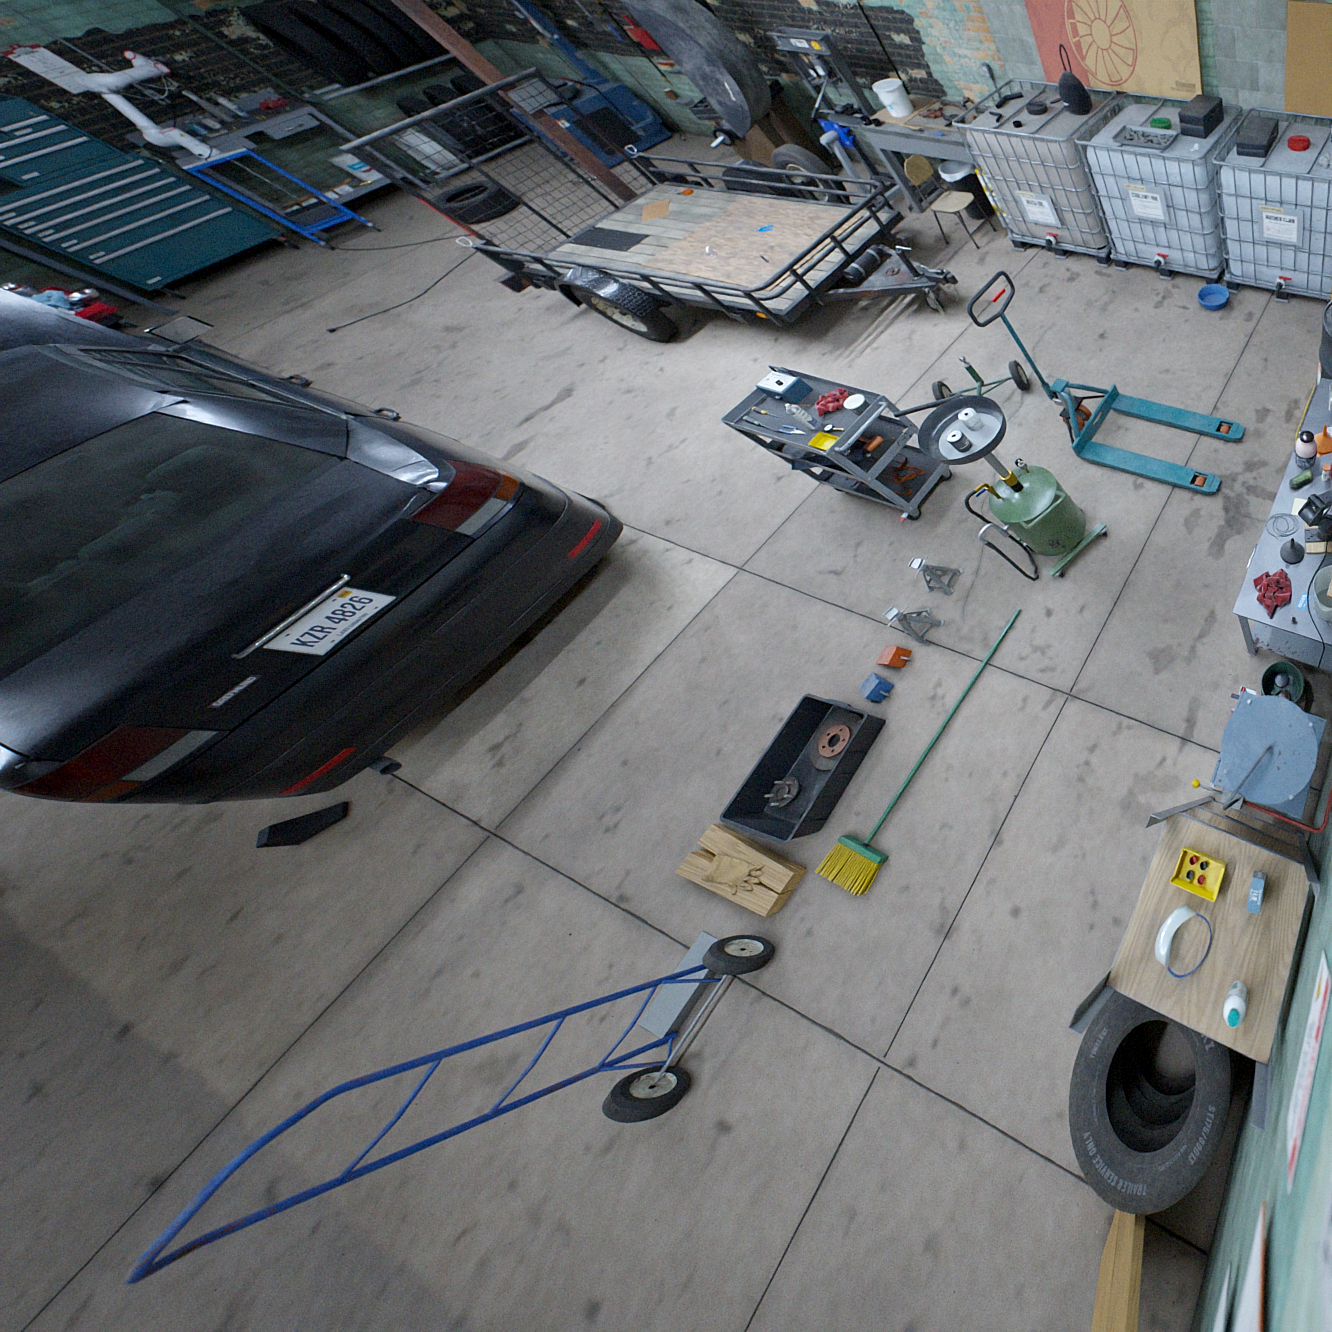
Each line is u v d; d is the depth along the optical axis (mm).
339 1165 2003
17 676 1953
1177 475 3545
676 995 2238
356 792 2700
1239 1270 1147
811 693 2909
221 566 2182
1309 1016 1118
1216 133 4055
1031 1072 2089
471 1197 1951
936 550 3374
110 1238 1923
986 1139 1996
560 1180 1968
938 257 5128
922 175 4792
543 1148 2013
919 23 4582
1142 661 2956
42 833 2637
